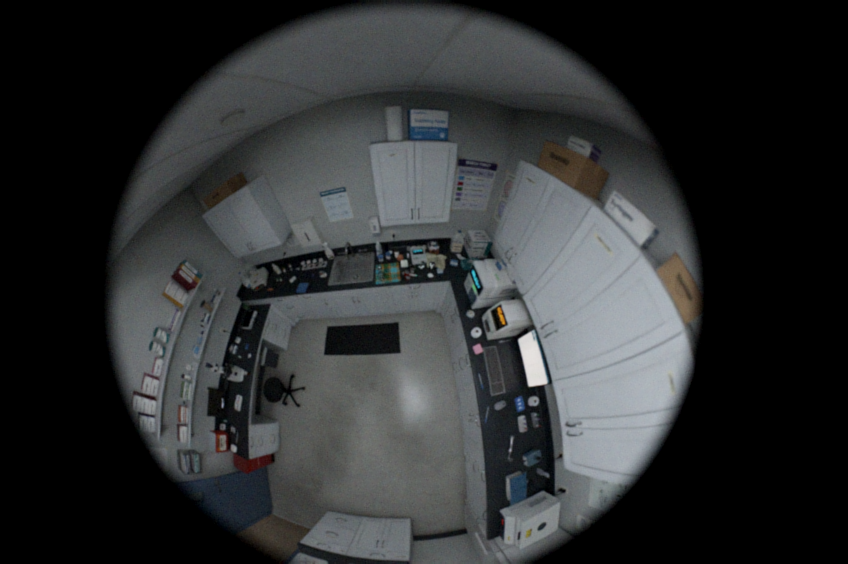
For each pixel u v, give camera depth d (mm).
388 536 512
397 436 1597
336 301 2070
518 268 1007
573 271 542
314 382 1997
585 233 427
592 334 432
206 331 1039
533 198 710
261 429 1171
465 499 944
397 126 810
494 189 1438
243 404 1111
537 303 838
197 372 858
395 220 1444
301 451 1386
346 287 1782
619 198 230
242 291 1832
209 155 432
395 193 1219
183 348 750
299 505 816
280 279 1904
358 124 878
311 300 1990
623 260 263
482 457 894
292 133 801
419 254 1908
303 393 1893
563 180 466
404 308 2362
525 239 872
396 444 1535
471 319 1497
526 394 1043
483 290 1277
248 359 1434
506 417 966
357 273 2155
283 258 2032
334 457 1395
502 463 737
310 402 1826
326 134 899
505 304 1198
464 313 1537
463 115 820
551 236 652
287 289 1821
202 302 1061
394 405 1835
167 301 616
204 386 892
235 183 852
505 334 1265
